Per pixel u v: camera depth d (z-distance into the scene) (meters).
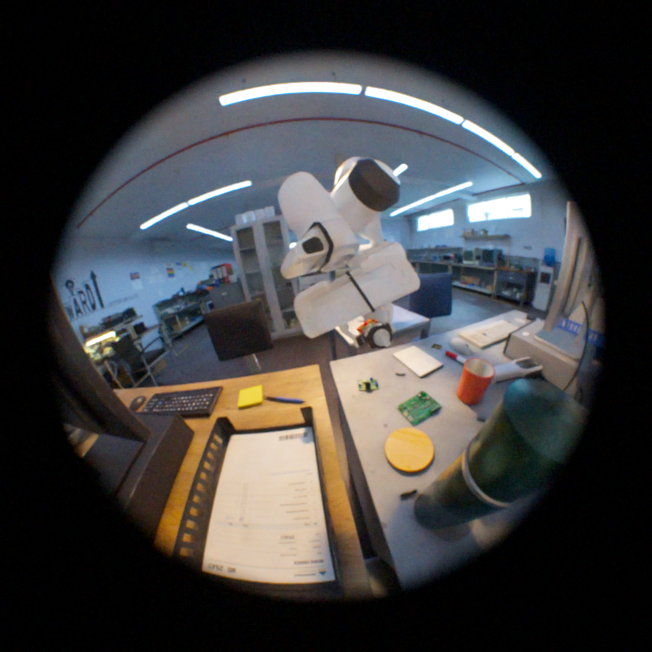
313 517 0.166
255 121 0.920
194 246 4.882
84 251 1.046
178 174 1.272
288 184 0.208
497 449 0.055
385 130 1.234
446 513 0.084
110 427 0.108
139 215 1.619
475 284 3.718
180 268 4.106
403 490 0.187
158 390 0.503
